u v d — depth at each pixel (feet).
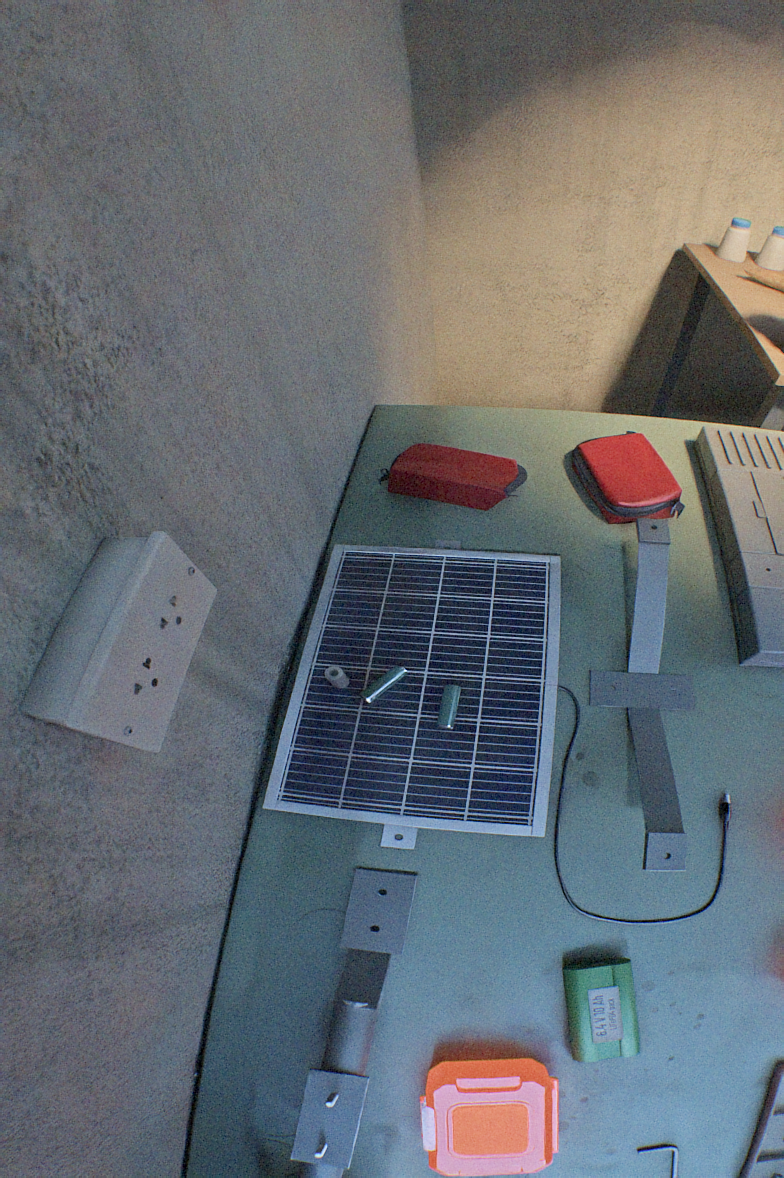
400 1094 1.078
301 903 1.417
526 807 1.478
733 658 1.711
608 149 2.447
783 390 2.234
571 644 1.791
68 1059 0.669
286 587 1.750
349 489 2.235
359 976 1.213
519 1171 0.819
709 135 2.164
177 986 1.109
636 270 3.423
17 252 0.509
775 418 2.424
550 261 3.479
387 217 2.240
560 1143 0.941
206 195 0.846
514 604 1.829
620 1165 0.868
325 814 1.507
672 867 1.183
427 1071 1.117
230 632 1.382
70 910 0.774
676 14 1.314
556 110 2.208
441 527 2.090
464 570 1.916
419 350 3.703
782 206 2.562
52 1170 0.495
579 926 1.323
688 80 1.784
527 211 3.063
